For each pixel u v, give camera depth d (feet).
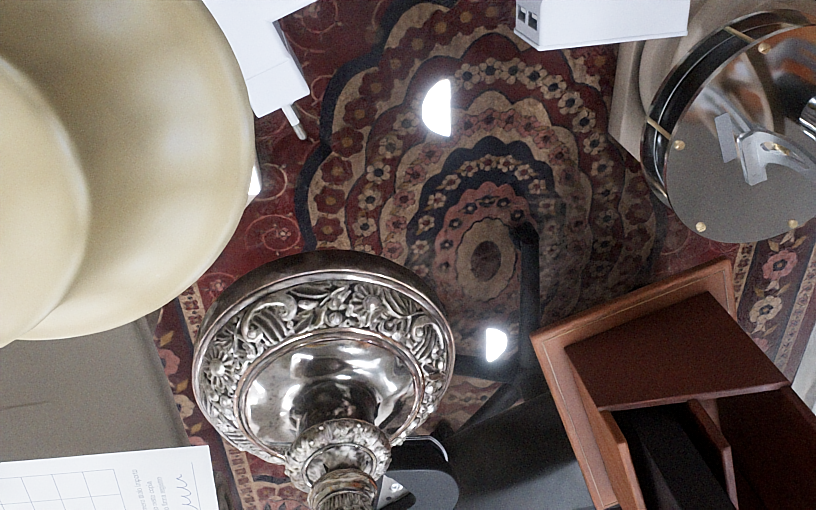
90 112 0.296
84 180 0.274
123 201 0.322
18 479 1.379
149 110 0.352
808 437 1.147
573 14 0.901
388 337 1.169
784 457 1.305
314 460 1.083
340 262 1.170
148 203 0.356
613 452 1.330
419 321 1.201
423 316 1.212
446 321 1.265
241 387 1.170
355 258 1.190
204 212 0.417
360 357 1.167
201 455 1.426
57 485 1.408
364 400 1.176
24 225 0.259
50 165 0.260
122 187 0.318
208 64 0.399
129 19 0.362
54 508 1.445
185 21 0.390
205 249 0.435
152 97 0.356
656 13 0.915
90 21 0.338
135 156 0.333
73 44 0.314
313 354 1.145
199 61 0.394
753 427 1.417
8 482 1.379
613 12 0.907
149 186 0.352
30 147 0.254
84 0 0.344
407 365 1.204
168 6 0.384
